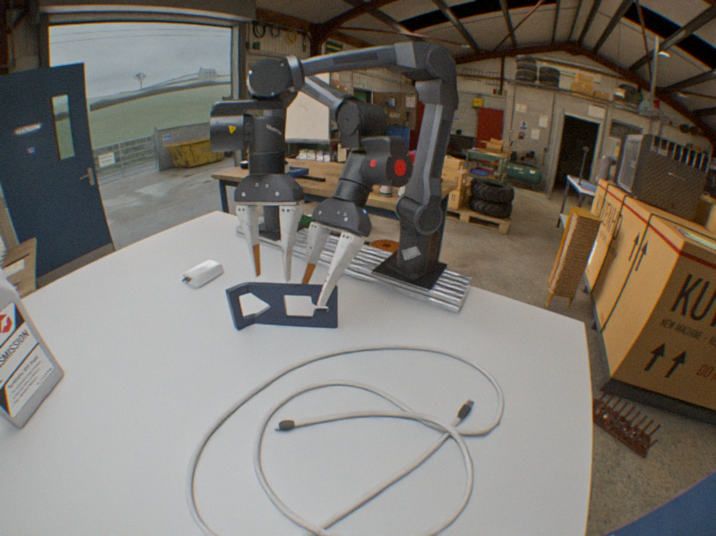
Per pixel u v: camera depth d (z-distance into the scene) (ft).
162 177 22.588
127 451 0.829
